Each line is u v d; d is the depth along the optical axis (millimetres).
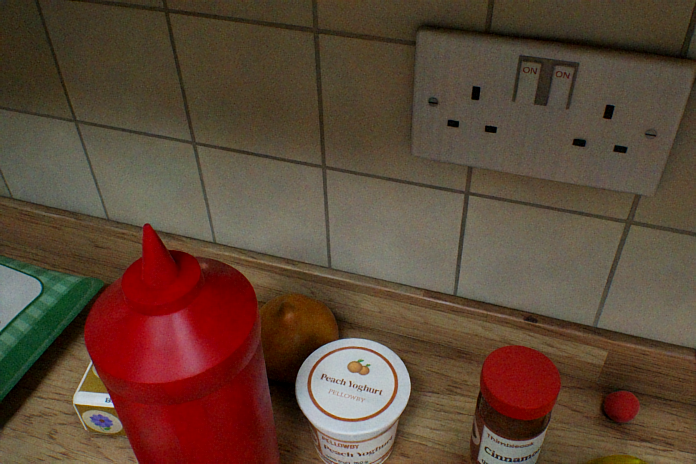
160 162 516
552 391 391
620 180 392
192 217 545
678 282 436
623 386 501
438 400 499
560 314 486
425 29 373
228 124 470
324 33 401
